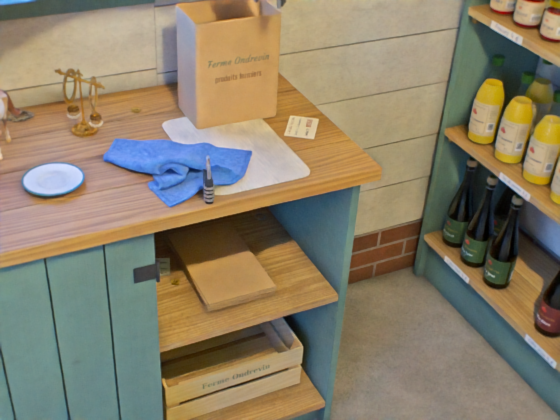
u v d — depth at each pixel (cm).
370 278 285.1
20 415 172.5
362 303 273.7
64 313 162.4
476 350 257.6
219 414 218.6
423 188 271.2
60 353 167.9
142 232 156.6
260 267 204.4
